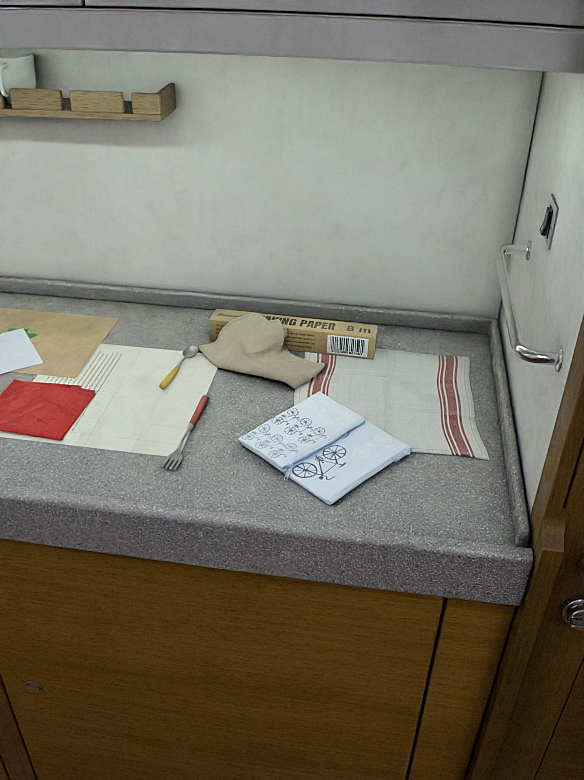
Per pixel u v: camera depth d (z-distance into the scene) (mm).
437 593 1010
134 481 1099
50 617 1201
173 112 1342
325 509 1056
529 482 1034
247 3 918
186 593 1114
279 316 1421
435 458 1153
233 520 1004
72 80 1337
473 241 1388
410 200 1365
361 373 1348
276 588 1076
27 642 1251
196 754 1364
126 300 1557
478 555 962
